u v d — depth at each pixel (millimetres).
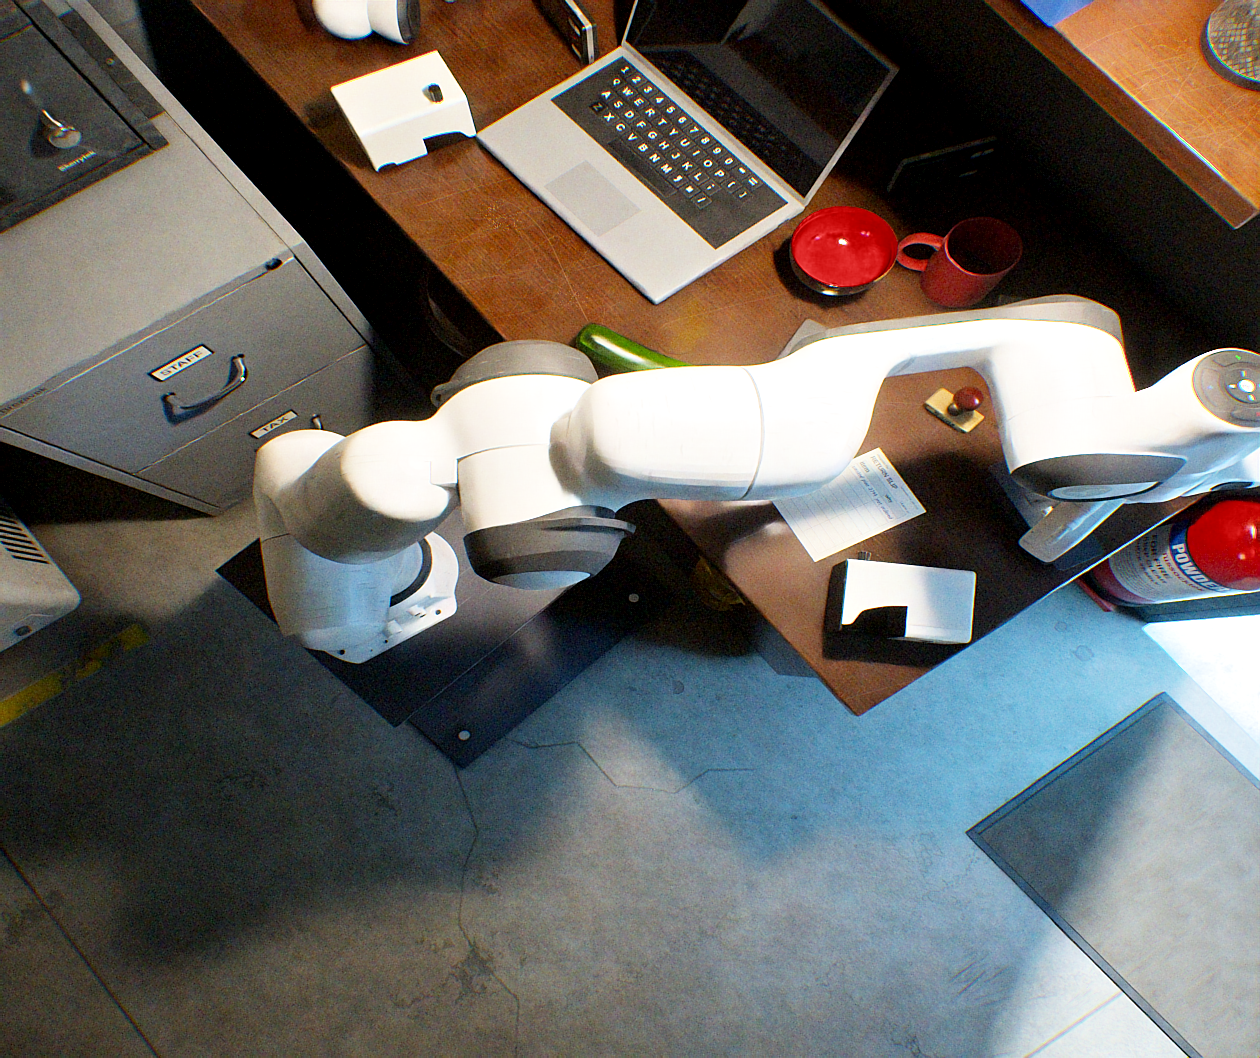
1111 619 1810
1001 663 1795
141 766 1759
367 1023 1679
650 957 1699
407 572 1089
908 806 1747
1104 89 653
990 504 1097
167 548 1834
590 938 1705
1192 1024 1675
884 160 1177
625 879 1723
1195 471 723
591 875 1724
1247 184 628
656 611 1801
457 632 1267
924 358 718
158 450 1470
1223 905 1711
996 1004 1685
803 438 631
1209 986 1686
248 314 1269
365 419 1817
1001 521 1094
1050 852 1728
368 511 699
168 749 1765
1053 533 834
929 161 1098
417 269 1940
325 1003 1684
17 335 1166
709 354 1131
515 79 1197
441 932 1706
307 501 753
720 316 1139
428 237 1158
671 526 1414
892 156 1178
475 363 704
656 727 1773
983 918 1712
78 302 1174
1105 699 1783
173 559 1830
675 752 1764
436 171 1174
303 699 1782
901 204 1166
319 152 1743
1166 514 1095
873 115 1188
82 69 1043
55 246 1188
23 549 1715
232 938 1704
